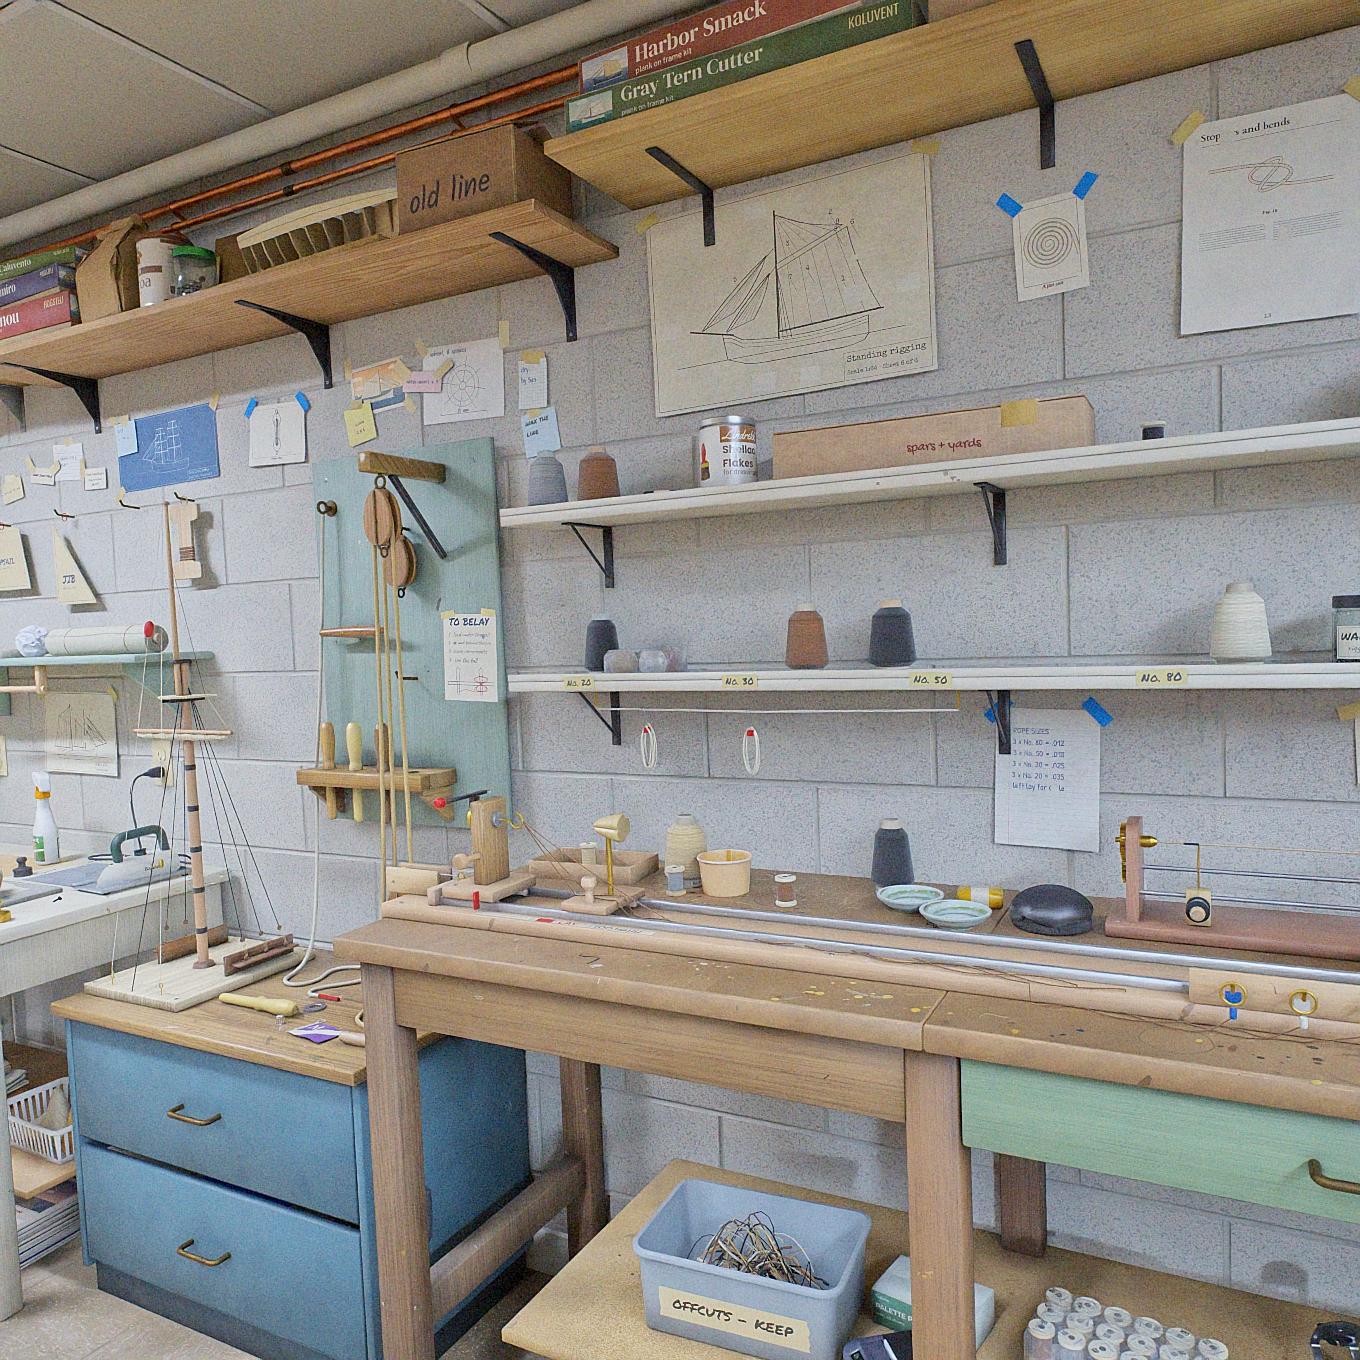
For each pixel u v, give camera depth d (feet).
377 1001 4.952
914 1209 3.766
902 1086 3.772
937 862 5.475
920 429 4.885
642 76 5.041
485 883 5.103
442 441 6.822
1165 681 4.407
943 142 5.205
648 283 6.033
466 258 6.013
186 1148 6.233
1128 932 4.424
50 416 8.760
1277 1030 3.398
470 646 6.687
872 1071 3.822
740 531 5.870
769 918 4.650
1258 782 4.751
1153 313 4.819
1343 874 4.621
